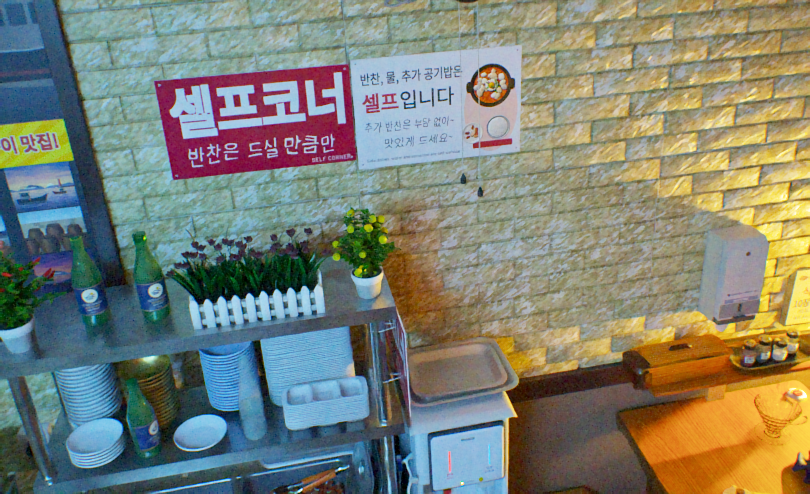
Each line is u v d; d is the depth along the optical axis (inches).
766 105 85.28
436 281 86.21
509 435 98.25
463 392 79.56
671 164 86.03
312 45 72.39
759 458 89.44
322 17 71.49
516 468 100.96
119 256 77.11
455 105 77.56
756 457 89.61
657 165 85.69
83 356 63.87
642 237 89.42
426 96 76.53
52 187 72.52
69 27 67.41
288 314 67.66
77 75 69.26
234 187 76.91
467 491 85.03
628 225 88.39
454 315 88.68
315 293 66.63
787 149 88.34
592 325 93.46
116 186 74.24
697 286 94.28
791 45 82.75
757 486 85.45
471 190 82.27
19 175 71.43
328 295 70.42
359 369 82.30
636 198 86.98
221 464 71.49
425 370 83.24
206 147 74.18
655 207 88.37
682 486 86.05
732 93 83.76
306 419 72.33
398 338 69.66
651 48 79.55
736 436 93.08
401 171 79.75
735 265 88.22
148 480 87.68
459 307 88.52
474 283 87.46
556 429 99.47
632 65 80.25
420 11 73.37
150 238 77.18
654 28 78.69
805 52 83.66
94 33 68.04
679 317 95.73
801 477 86.33
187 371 84.59
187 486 86.32
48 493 68.93
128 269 78.42
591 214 86.66
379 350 70.29
